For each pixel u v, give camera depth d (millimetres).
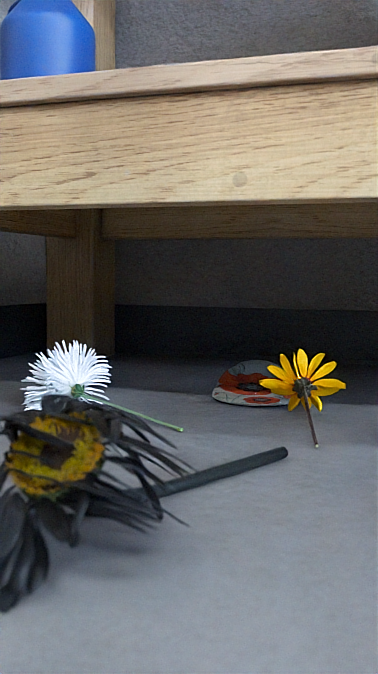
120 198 444
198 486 358
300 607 228
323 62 389
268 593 238
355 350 867
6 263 902
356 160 396
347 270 869
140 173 438
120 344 968
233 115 416
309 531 296
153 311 948
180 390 657
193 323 931
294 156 407
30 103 457
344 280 872
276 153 410
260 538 288
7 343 898
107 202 447
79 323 875
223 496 342
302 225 800
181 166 429
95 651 200
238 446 443
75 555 268
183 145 427
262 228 815
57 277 880
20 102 455
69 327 880
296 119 405
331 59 388
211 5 896
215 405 583
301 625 216
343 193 400
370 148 393
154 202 437
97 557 267
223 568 258
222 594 237
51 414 281
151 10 922
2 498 261
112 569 256
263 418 532
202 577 250
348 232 784
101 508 244
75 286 873
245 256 909
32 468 265
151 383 698
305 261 885
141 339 957
